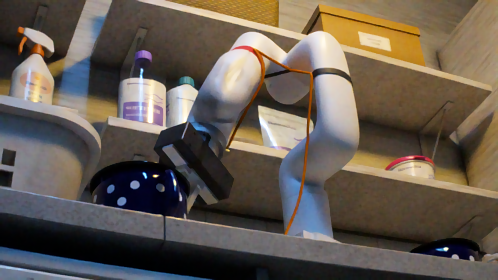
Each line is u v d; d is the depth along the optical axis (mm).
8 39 1863
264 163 1703
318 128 1349
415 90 2115
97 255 1029
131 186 1114
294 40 1932
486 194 1883
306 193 1358
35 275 924
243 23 1885
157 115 1685
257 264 1071
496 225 2003
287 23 2318
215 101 1289
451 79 2086
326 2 2446
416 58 2095
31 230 968
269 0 2006
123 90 1708
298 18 2350
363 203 1864
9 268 915
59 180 1204
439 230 2000
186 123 1256
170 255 1037
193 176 1270
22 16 1804
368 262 1114
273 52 1506
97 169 1688
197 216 1820
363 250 1122
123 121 1582
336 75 1398
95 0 2074
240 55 1372
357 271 1108
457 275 1166
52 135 1216
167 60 1965
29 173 1174
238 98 1309
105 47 1912
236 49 1396
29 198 961
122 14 1824
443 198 1870
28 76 1608
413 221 1951
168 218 1026
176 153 1243
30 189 1165
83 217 977
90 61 1950
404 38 2125
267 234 1073
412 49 2111
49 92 1627
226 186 1298
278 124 1905
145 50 1931
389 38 2102
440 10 2677
